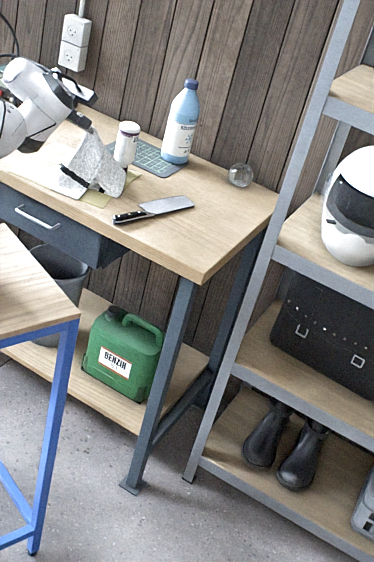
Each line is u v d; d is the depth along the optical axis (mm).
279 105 2119
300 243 1860
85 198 1913
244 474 2250
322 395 2016
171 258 1777
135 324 2306
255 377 2034
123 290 2729
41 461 1778
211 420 2183
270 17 2024
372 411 2008
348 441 2494
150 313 2710
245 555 2164
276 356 2116
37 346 2430
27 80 1588
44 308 1496
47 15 2392
